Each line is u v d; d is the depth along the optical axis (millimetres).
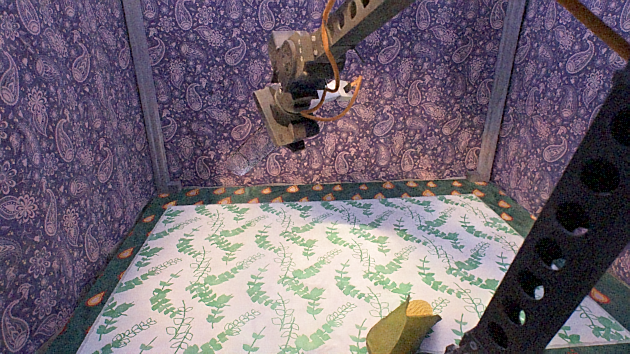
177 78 983
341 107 1048
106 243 780
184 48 953
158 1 909
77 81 690
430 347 560
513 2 947
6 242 503
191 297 661
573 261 201
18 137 519
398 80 1029
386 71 1020
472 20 990
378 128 1081
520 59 988
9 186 504
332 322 607
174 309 634
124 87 888
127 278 711
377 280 704
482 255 780
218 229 875
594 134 182
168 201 1011
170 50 955
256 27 950
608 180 207
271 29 957
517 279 237
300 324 603
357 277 712
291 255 778
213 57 967
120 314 625
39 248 556
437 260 763
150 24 922
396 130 1083
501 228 881
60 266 601
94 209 729
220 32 944
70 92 666
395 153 1110
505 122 1061
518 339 243
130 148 912
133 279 708
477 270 733
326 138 1071
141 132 969
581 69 790
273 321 609
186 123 1031
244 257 772
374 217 928
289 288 683
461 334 585
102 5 798
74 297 640
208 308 636
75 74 685
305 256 775
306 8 936
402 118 1073
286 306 640
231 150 1064
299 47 487
